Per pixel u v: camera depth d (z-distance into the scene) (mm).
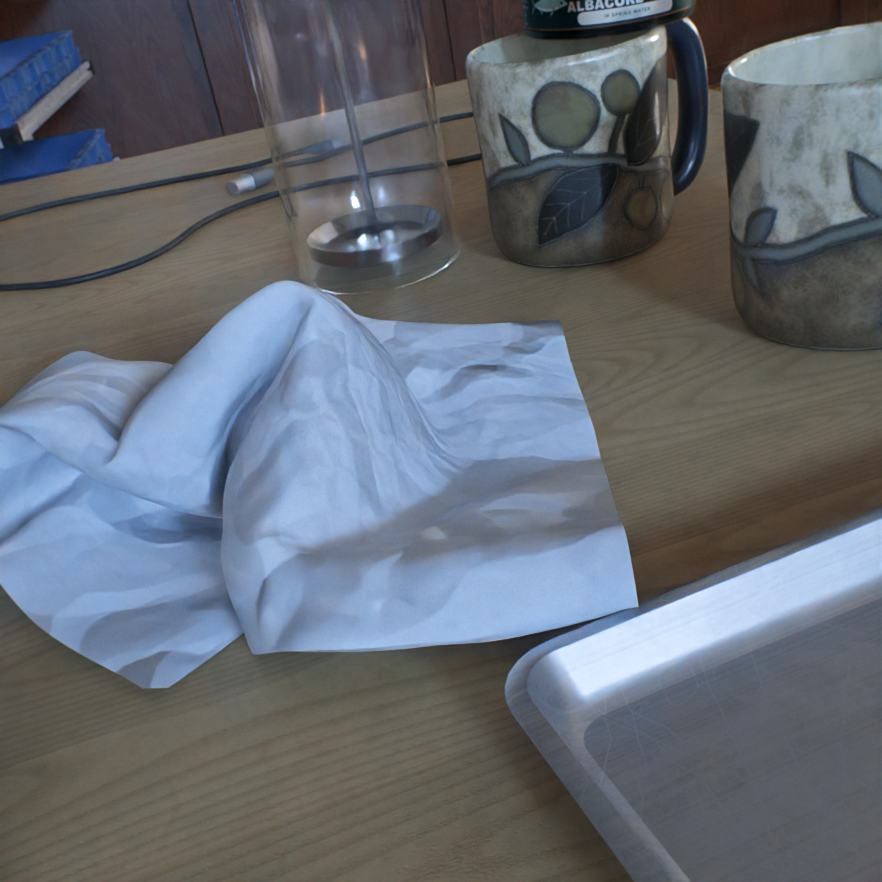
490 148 560
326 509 334
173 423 363
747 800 254
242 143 962
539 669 280
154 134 2627
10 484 398
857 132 392
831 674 284
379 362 385
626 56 521
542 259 570
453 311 545
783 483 365
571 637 286
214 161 919
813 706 275
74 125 2567
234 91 2639
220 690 320
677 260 554
